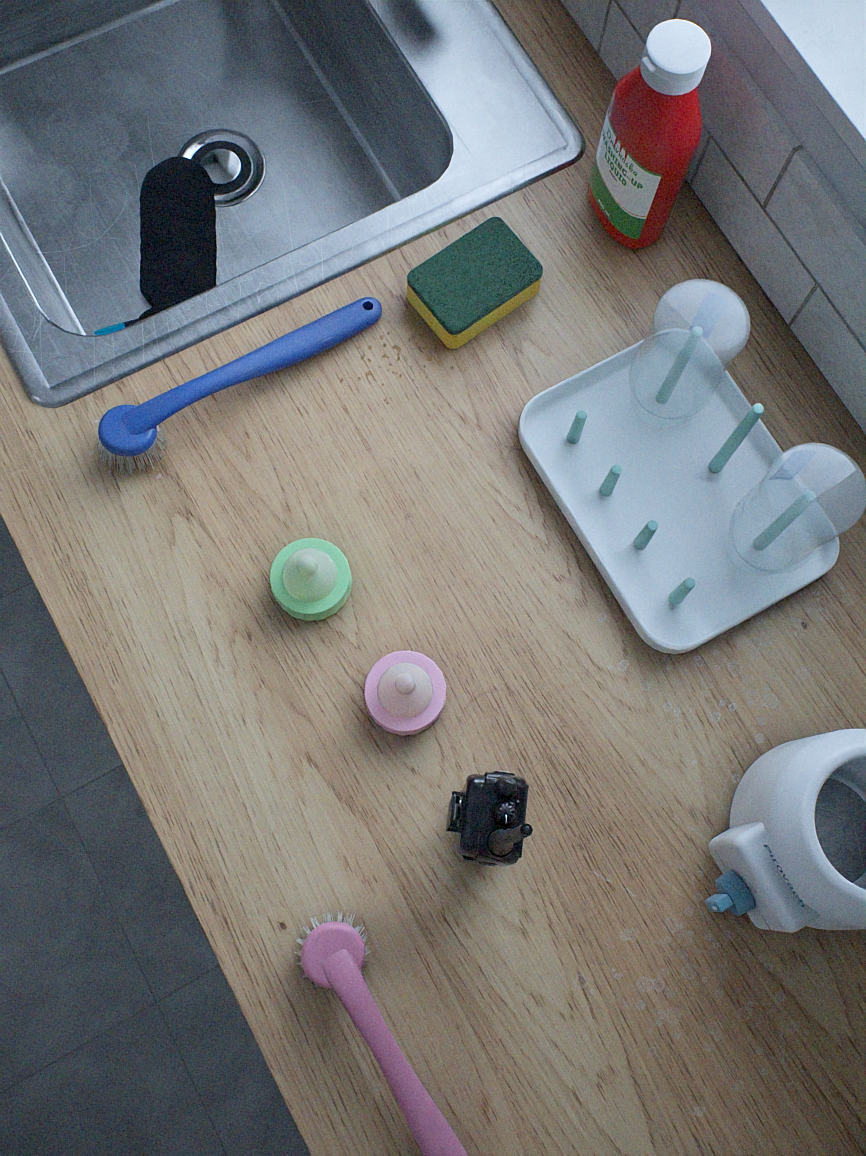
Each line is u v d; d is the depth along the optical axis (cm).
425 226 92.0
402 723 79.1
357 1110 74.1
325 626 82.9
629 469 86.9
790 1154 74.3
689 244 92.8
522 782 68.5
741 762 81.2
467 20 97.8
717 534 85.7
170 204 111.2
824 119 76.5
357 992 72.5
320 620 83.1
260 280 90.3
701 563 85.0
